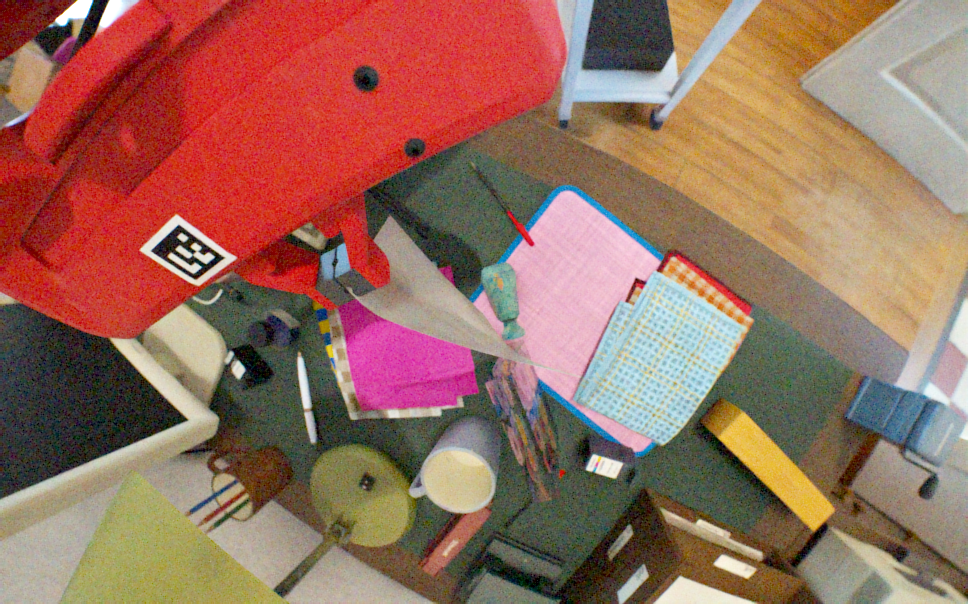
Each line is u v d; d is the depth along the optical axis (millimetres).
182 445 347
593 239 385
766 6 925
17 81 688
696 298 359
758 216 1003
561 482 413
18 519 161
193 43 53
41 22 53
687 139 1026
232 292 454
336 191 89
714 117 1003
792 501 316
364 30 60
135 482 111
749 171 997
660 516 335
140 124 61
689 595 318
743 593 311
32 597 189
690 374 355
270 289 460
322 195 88
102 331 103
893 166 886
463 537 394
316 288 128
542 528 421
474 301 411
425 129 80
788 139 962
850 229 942
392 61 66
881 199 908
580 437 405
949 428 223
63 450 230
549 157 389
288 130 72
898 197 892
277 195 84
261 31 56
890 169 890
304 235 427
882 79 679
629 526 373
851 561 308
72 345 336
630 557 335
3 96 909
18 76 686
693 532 377
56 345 317
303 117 71
